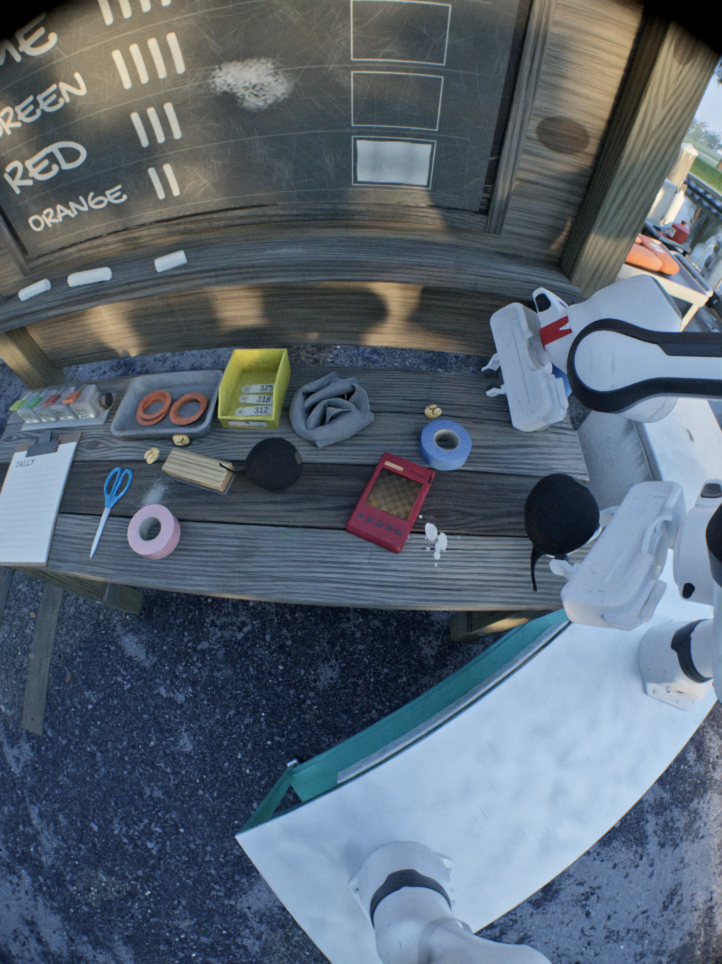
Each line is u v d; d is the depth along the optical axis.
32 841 0.892
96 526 0.618
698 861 0.812
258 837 0.501
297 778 0.939
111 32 0.183
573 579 0.320
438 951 0.232
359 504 0.605
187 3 0.173
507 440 0.687
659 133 0.243
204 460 0.629
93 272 0.504
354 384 0.672
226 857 0.971
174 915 0.838
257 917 0.864
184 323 0.719
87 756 1.095
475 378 0.752
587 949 0.720
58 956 0.649
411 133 0.358
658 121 0.229
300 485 0.648
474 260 0.514
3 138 0.263
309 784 0.932
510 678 0.618
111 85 0.250
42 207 0.398
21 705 1.150
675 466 0.990
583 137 0.315
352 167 0.415
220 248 0.540
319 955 0.795
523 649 1.079
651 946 0.663
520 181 0.408
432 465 0.658
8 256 0.475
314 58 0.261
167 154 0.370
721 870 0.761
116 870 0.898
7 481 0.659
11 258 0.481
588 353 0.305
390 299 0.665
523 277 0.479
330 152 0.392
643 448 1.077
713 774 0.981
